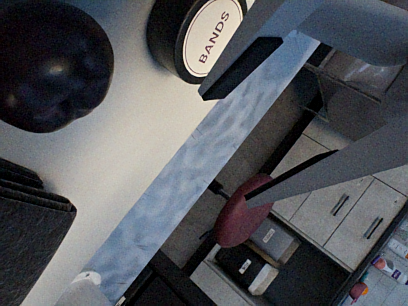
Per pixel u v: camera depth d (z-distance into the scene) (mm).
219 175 2354
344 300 2587
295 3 97
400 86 576
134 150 300
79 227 302
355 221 2396
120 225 677
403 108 529
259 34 105
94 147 267
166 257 1687
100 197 301
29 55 147
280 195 108
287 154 2691
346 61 1783
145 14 237
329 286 2864
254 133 2394
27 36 147
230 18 253
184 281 1514
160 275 1345
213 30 247
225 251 2697
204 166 785
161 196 725
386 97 591
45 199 223
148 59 259
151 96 281
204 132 714
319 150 2624
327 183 94
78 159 262
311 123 2709
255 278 2556
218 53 264
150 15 238
